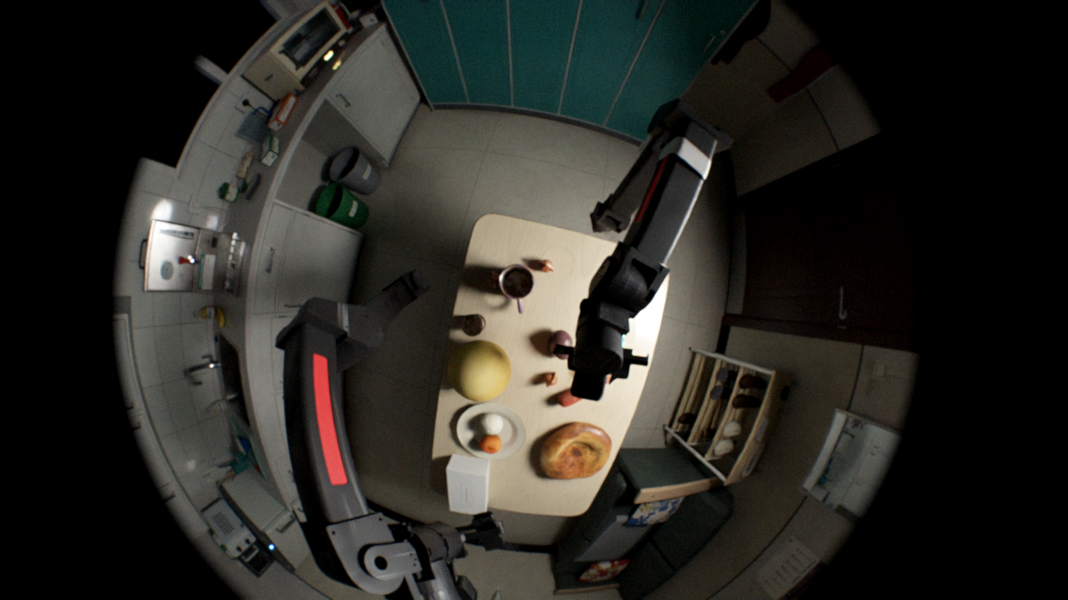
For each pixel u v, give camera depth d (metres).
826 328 0.430
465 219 1.331
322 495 0.089
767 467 0.543
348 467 0.129
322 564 0.051
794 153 0.522
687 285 1.328
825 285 0.458
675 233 0.222
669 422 1.350
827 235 0.417
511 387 0.604
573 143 1.314
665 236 0.226
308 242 0.821
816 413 0.374
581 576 0.894
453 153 1.322
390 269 1.341
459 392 0.480
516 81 0.974
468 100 1.189
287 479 0.618
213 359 0.485
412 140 1.320
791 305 0.710
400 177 1.327
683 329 1.335
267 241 0.566
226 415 0.507
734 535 0.456
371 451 1.372
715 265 1.323
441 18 0.491
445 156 1.322
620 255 0.254
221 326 0.469
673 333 1.336
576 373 0.321
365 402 1.362
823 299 0.471
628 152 1.311
